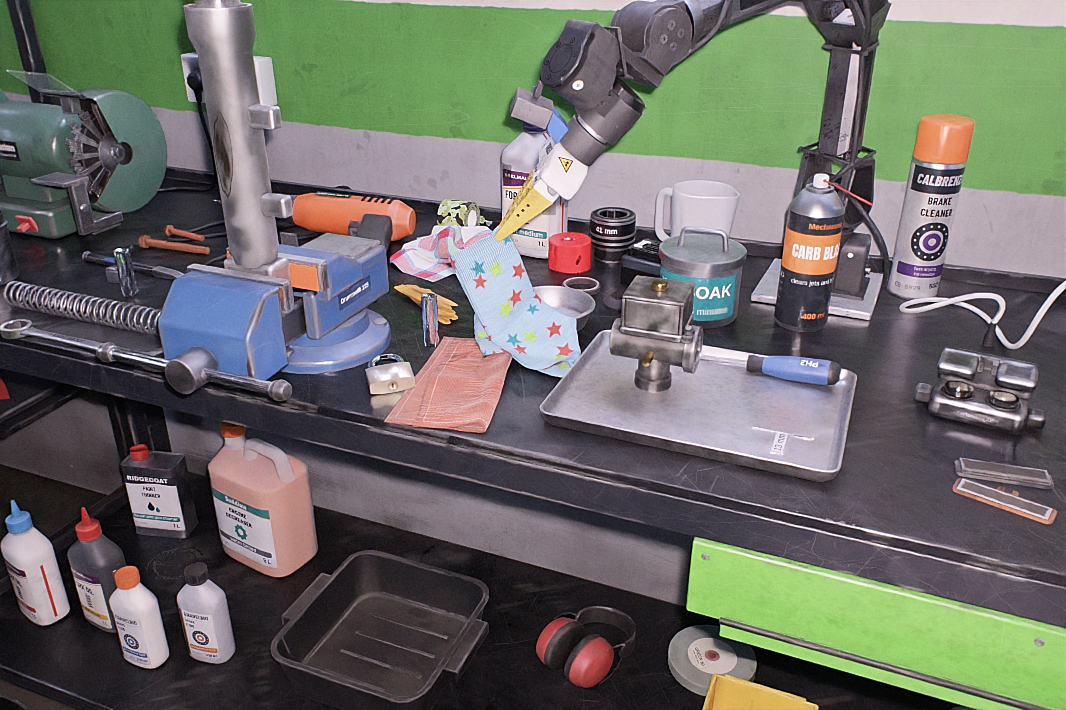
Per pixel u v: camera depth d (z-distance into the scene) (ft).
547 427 3.029
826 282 3.614
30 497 7.680
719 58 4.300
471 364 3.431
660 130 4.553
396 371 3.273
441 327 3.756
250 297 2.942
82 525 5.120
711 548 2.757
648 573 5.774
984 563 2.437
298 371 3.379
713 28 3.106
